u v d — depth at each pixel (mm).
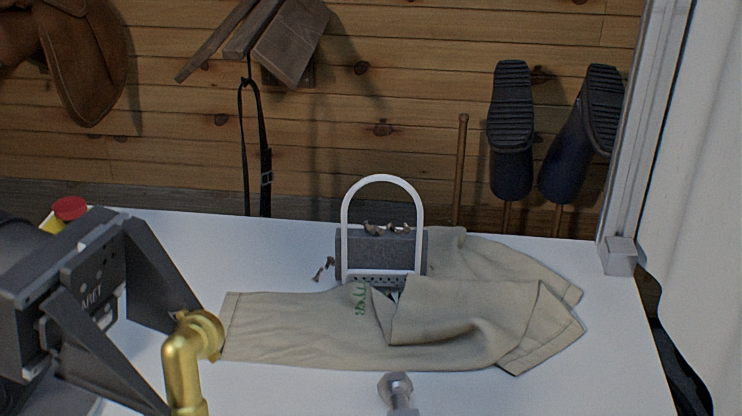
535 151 2104
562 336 839
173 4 1983
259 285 919
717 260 743
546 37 1927
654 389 776
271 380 781
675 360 1941
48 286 422
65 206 924
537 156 2111
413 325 819
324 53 2012
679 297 821
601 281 934
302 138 2159
